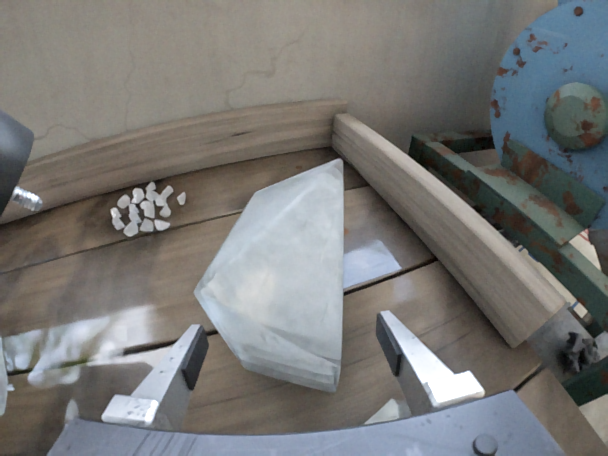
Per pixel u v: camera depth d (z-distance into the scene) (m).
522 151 0.402
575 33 0.253
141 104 0.413
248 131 0.443
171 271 0.294
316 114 0.466
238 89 0.463
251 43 0.417
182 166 0.438
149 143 0.390
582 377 0.265
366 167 0.417
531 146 0.388
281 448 0.057
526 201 0.362
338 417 0.188
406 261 0.309
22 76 0.293
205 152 0.438
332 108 0.468
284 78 0.479
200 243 0.328
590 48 0.242
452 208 0.272
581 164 0.310
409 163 0.340
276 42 0.430
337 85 0.523
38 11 0.250
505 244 0.231
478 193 0.418
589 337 0.567
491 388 0.195
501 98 0.416
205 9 0.354
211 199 0.395
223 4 0.358
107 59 0.343
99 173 0.384
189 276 0.290
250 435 0.060
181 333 0.239
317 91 0.519
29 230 0.340
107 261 0.301
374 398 0.198
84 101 0.367
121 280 0.281
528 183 0.406
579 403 0.266
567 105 0.279
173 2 0.329
